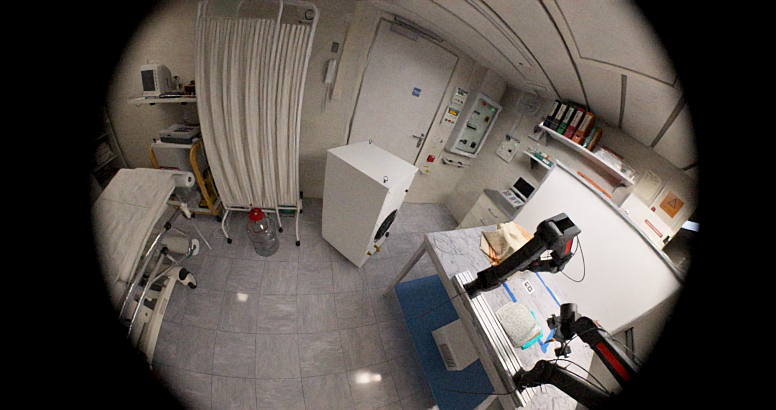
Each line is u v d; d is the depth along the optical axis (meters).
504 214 1.315
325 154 1.649
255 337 0.651
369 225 1.048
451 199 2.671
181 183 0.623
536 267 0.531
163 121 0.712
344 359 0.767
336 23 0.924
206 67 0.470
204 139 0.674
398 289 1.141
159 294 0.343
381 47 1.151
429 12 0.801
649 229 0.364
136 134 0.564
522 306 0.502
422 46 1.219
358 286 1.267
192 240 0.687
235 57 0.518
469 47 1.158
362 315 1.073
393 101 1.509
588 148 0.830
